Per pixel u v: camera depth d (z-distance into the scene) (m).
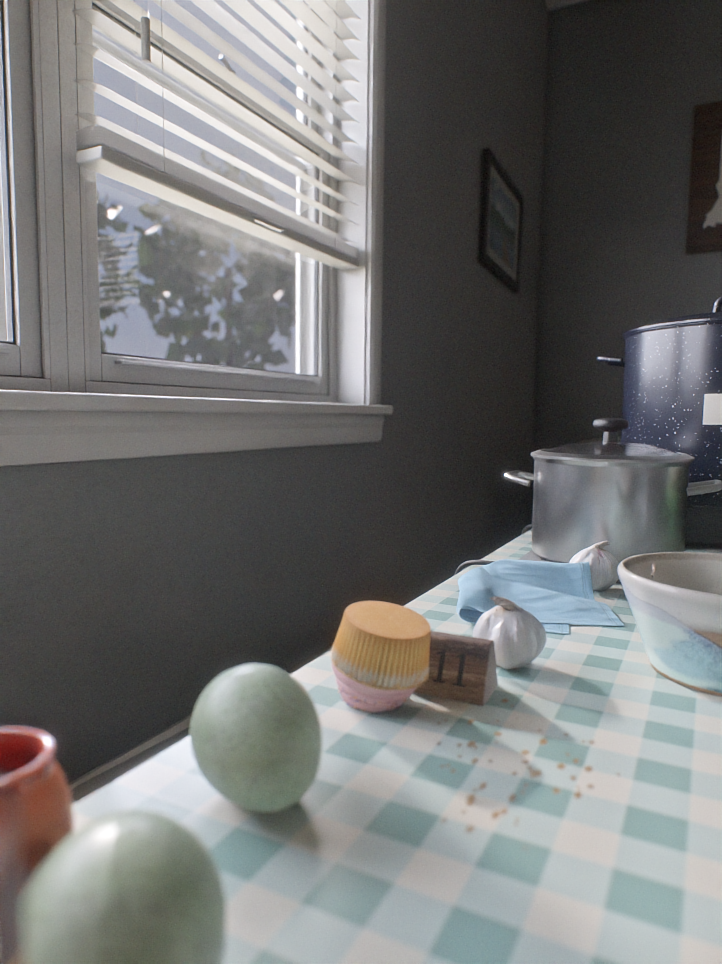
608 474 0.755
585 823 0.298
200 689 1.090
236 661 1.170
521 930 0.235
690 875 0.265
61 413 0.810
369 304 1.521
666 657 0.454
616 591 0.697
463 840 0.285
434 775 0.336
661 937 0.233
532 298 2.872
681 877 0.263
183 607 1.043
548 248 2.926
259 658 1.231
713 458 0.888
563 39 2.830
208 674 1.105
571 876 0.263
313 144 1.446
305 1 1.347
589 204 2.835
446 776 0.335
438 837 0.287
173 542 1.016
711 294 2.654
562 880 0.261
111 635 0.919
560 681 0.458
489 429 2.422
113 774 0.803
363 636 0.394
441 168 1.883
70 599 0.856
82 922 0.168
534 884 0.259
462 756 0.355
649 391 0.961
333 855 0.274
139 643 0.965
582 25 2.792
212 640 1.110
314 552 1.384
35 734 0.232
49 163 0.877
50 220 0.882
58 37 0.879
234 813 0.302
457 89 1.960
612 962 0.222
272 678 0.309
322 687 0.443
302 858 0.272
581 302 2.881
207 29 1.052
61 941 0.165
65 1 0.885
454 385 2.072
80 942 0.164
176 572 1.025
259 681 0.305
